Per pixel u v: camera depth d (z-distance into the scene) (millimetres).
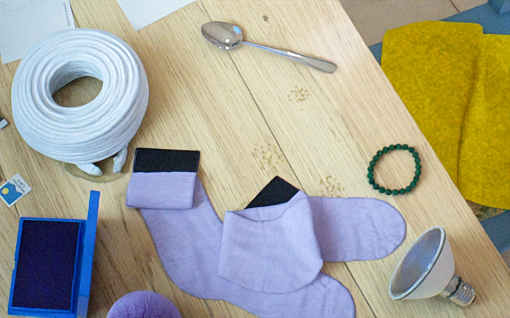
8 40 1317
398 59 1643
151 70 1293
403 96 1602
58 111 1201
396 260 1148
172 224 1169
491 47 1654
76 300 1110
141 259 1145
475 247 1157
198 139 1237
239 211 1178
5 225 1165
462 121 1576
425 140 1238
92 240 1067
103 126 1180
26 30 1326
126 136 1206
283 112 1260
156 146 1231
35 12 1343
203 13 1344
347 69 1296
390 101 1269
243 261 1137
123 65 1229
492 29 1683
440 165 1218
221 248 1141
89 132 1176
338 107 1264
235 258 1136
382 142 1236
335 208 1183
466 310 1113
